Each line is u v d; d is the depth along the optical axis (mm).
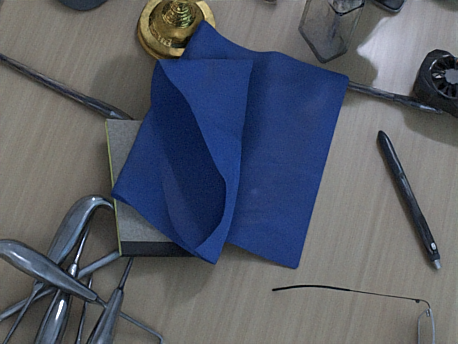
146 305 945
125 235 951
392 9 1096
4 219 981
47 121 1031
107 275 957
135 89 1050
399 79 1064
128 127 1008
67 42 1074
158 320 938
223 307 945
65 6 1094
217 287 954
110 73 1058
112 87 1050
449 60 1039
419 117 1043
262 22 1091
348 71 1066
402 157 1021
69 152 1015
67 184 1000
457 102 1013
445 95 1015
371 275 962
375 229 985
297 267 965
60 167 1008
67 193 995
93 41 1075
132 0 1100
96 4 1091
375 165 1017
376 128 1036
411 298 929
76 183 1000
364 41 1084
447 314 944
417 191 1004
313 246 975
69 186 999
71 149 1017
